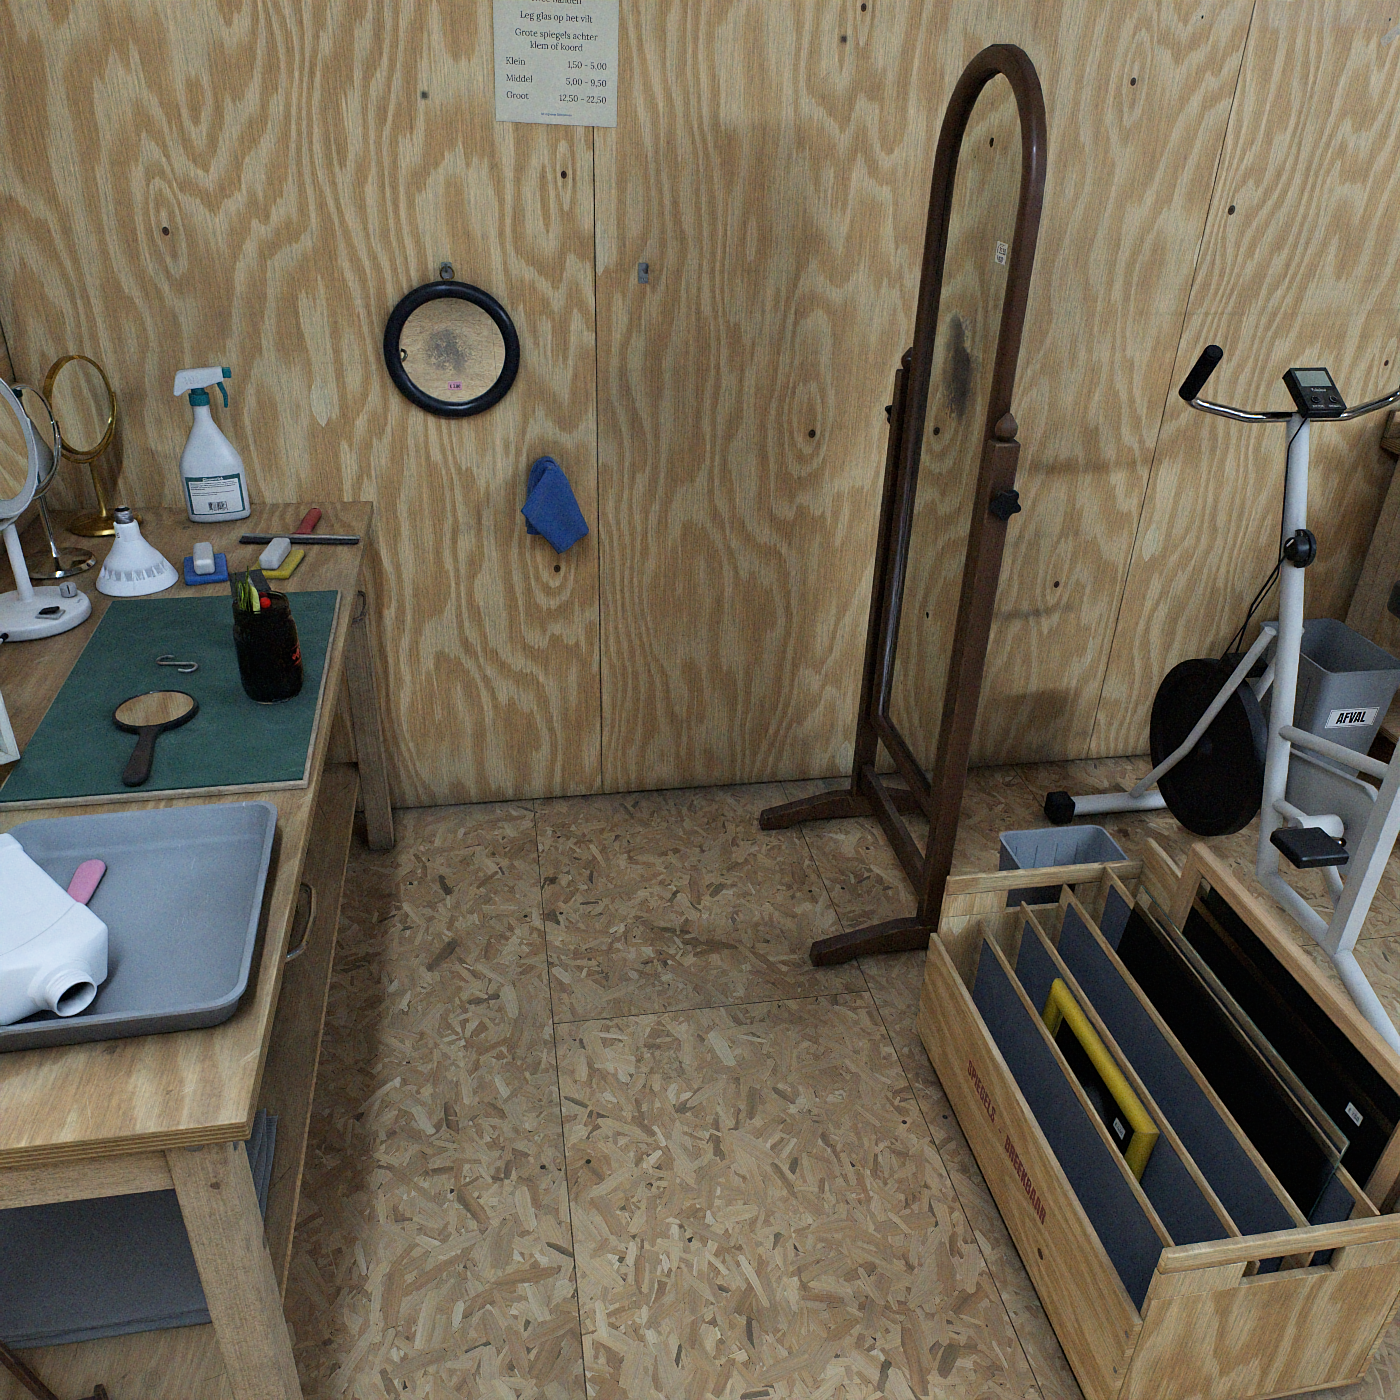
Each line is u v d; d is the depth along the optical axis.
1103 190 2.265
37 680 1.576
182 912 1.163
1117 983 1.784
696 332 2.259
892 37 2.071
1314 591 2.813
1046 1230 1.586
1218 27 2.158
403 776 2.619
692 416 2.338
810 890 2.448
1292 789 2.327
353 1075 1.972
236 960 1.104
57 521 2.089
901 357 2.181
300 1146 1.601
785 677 2.669
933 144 2.169
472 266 2.131
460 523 2.360
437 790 2.652
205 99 1.935
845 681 2.703
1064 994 1.783
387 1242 1.700
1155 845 1.932
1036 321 2.368
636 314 2.223
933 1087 1.988
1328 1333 1.454
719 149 2.109
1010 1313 1.633
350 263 2.093
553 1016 2.107
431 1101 1.929
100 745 1.415
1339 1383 1.521
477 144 2.037
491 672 2.533
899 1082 1.996
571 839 2.580
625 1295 1.639
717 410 2.341
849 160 2.157
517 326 2.195
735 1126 1.903
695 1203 1.773
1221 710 2.431
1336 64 2.227
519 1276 1.659
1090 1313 1.473
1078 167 2.235
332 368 2.174
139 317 2.075
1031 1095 1.785
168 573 1.857
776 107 2.092
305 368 2.165
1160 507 2.627
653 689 2.624
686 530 2.453
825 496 2.471
